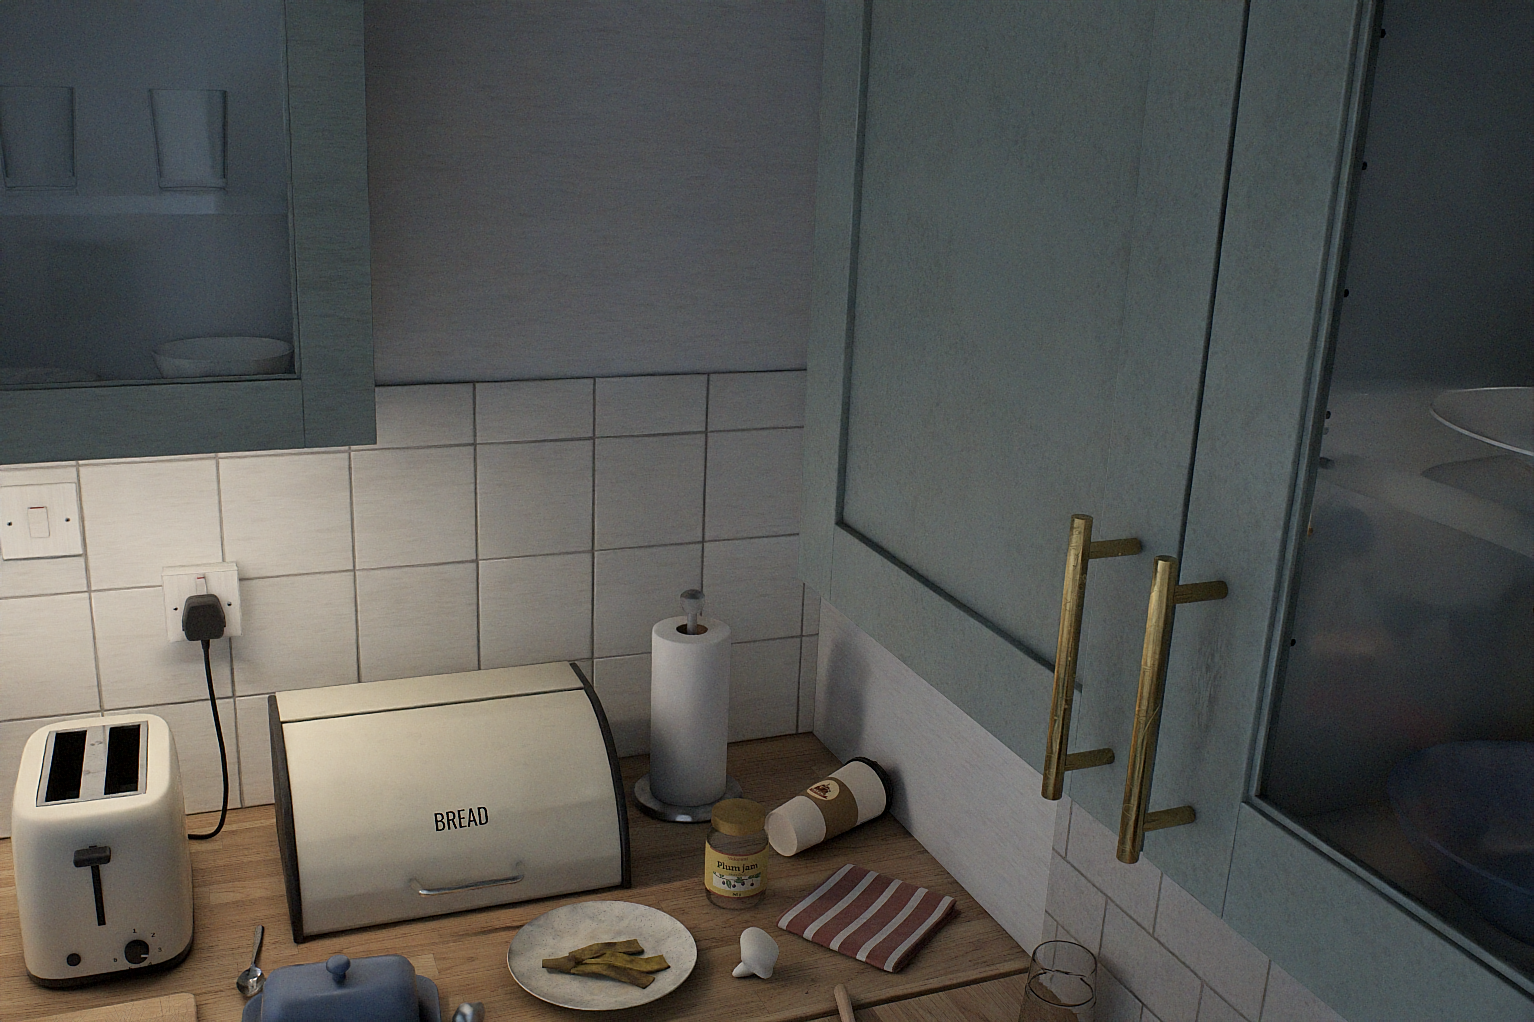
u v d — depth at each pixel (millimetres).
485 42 1657
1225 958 1239
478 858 1590
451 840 1582
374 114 1633
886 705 1856
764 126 1812
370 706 1678
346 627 1783
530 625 1875
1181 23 722
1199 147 717
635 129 1752
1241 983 1221
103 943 1419
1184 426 744
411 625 1814
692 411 1876
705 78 1766
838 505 1163
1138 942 1359
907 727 1804
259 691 1763
